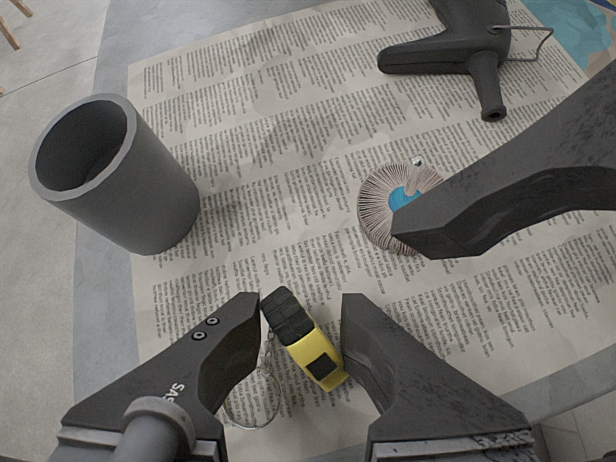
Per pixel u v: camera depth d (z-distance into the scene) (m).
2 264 1.262
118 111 0.159
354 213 0.192
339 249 0.185
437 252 0.121
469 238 0.108
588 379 0.144
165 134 0.231
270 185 0.205
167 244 0.191
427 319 0.166
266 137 0.219
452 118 0.210
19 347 1.112
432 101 0.217
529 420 0.142
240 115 0.229
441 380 0.097
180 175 0.184
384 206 0.180
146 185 0.154
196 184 0.211
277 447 0.150
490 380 0.151
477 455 0.074
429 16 0.250
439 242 0.112
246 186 0.207
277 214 0.197
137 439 0.063
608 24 0.233
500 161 0.095
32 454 0.956
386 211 0.178
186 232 0.196
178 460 0.072
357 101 0.223
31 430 0.989
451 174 0.195
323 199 0.197
